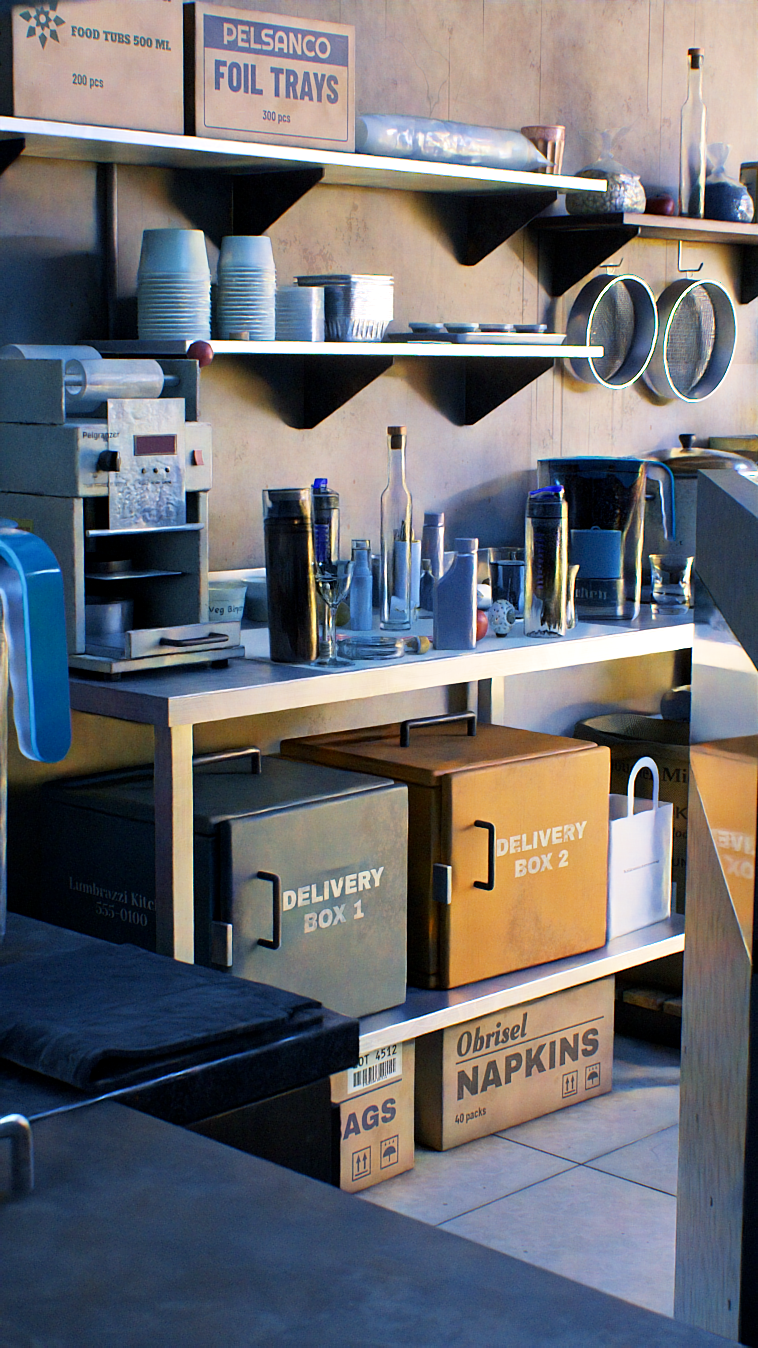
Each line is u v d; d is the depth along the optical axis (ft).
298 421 12.314
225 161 10.982
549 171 12.690
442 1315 2.788
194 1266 2.933
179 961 4.329
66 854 10.542
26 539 4.197
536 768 11.398
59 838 10.566
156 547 10.397
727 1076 5.414
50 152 10.572
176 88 10.335
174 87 10.325
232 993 4.021
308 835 10.198
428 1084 11.581
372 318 11.624
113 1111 3.536
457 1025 11.530
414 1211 10.751
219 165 11.209
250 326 11.047
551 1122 12.026
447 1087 11.530
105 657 9.652
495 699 13.510
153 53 10.204
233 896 9.861
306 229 12.194
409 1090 11.230
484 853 11.195
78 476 9.571
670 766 13.226
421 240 12.888
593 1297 2.845
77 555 9.654
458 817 11.028
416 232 12.849
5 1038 3.764
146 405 9.802
